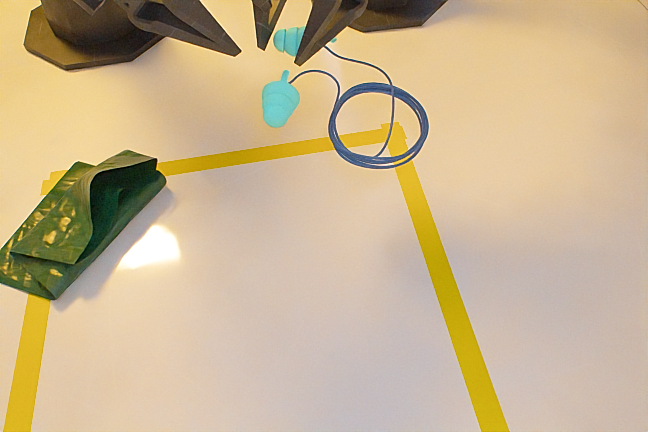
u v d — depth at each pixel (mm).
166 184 577
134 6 359
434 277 500
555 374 442
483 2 777
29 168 595
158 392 439
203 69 696
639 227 530
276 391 438
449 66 690
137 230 540
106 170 566
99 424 425
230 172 586
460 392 434
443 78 675
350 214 547
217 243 529
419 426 419
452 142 607
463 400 431
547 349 455
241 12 774
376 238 528
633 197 553
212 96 663
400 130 620
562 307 479
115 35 717
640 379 438
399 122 628
